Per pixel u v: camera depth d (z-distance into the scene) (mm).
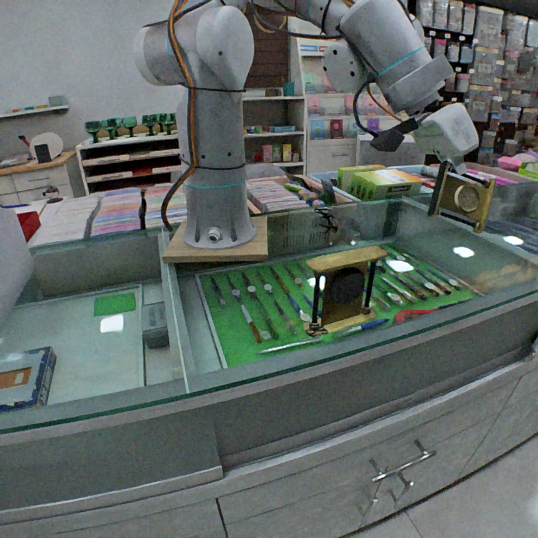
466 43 3016
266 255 617
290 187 1148
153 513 459
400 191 1007
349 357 410
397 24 453
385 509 806
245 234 659
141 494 430
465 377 598
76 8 2027
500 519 850
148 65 541
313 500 608
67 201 1062
